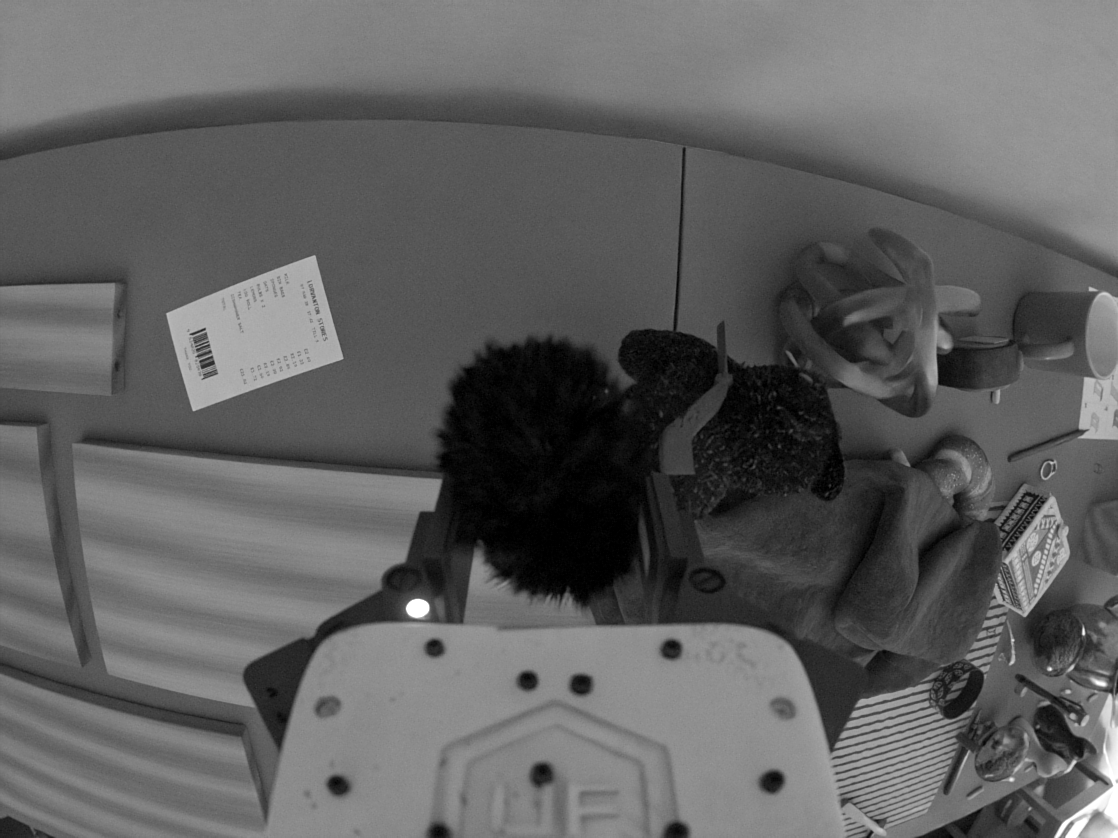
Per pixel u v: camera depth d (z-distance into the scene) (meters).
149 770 0.375
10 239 0.318
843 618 0.338
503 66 0.334
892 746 0.499
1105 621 0.443
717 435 0.225
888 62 0.254
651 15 0.256
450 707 0.094
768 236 0.403
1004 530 0.457
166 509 0.353
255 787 0.392
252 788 0.390
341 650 0.105
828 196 0.405
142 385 0.356
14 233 0.318
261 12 0.240
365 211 0.364
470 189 0.371
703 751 0.086
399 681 0.099
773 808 0.076
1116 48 0.149
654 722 0.092
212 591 0.365
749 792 0.079
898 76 0.267
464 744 0.088
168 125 0.392
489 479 0.161
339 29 0.273
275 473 0.361
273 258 0.359
